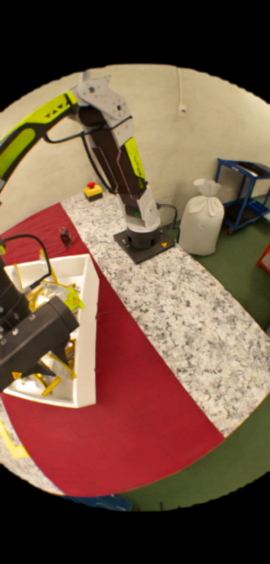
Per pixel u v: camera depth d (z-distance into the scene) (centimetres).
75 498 19.9
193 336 35.3
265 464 44.4
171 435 23.8
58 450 20.8
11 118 33.1
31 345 11.3
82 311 29.2
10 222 87.9
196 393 28.5
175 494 47.7
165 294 41.4
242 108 80.3
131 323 37.5
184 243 158.7
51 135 61.7
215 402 26.9
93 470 18.7
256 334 34.1
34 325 12.0
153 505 37.5
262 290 142.2
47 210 68.6
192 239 149.0
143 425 25.4
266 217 191.5
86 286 32.8
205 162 136.8
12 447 18.0
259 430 73.1
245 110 82.9
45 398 21.8
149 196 35.9
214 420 24.7
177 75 41.7
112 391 29.4
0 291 14.1
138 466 19.8
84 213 63.6
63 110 8.9
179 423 25.2
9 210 81.7
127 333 36.2
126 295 41.6
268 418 77.2
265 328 120.9
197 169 140.4
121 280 44.1
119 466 19.8
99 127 18.8
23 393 21.9
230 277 152.0
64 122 58.7
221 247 175.0
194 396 28.1
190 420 25.3
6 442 18.4
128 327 37.0
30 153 63.3
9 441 19.0
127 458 21.1
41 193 88.4
